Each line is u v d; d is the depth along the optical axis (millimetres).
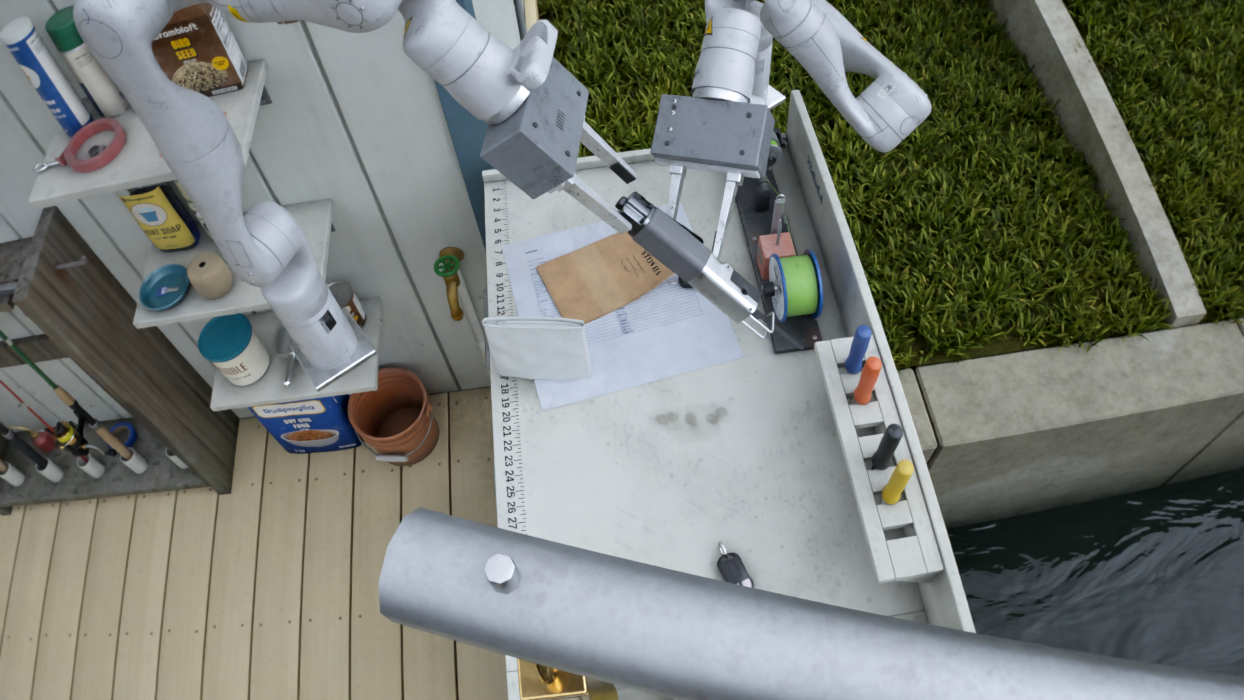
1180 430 2599
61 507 2258
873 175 2902
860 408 1174
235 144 1001
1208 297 2583
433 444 2295
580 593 205
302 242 1184
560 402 1348
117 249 1736
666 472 1275
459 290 1968
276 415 2122
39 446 2226
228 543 2185
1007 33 3328
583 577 208
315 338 1312
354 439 2282
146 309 1574
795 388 1339
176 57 1263
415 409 2376
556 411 1340
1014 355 2531
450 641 2025
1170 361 2484
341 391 1860
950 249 2752
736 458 1281
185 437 2049
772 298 1384
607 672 203
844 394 1188
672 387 1352
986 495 2819
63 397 1897
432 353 2233
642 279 1454
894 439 1046
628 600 203
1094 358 2508
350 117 1534
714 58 1019
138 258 1765
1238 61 2961
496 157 828
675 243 1001
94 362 1680
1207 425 2606
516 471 1288
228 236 1073
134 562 2161
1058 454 2593
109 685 1975
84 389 2166
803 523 1219
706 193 1567
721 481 1262
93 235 1681
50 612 2084
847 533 1207
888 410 1170
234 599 2099
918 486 1107
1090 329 2531
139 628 2059
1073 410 2418
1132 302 2539
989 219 2797
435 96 1523
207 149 955
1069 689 184
